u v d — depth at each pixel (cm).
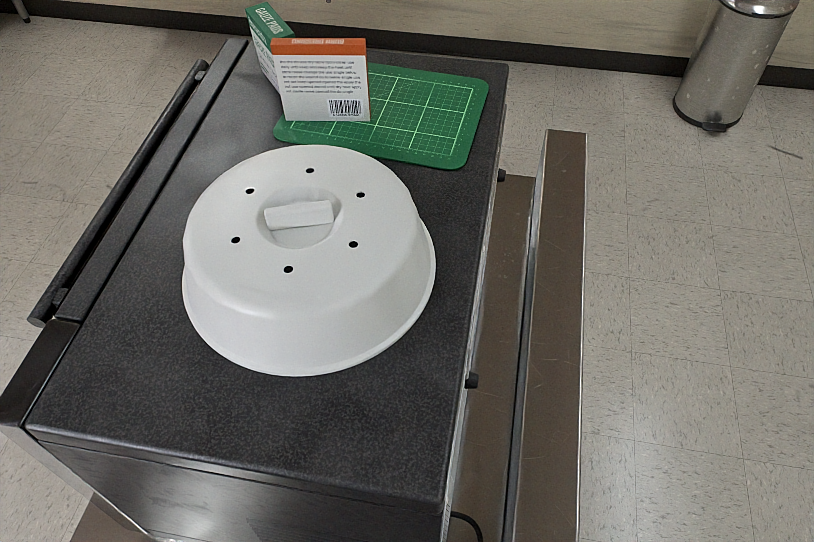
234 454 52.5
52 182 255.2
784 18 229.6
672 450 183.3
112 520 84.4
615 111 276.6
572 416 79.5
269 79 83.0
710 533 169.2
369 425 53.9
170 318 60.9
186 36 317.5
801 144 261.8
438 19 291.0
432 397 55.4
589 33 282.8
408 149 74.6
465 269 63.9
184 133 77.7
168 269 64.5
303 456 52.3
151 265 64.9
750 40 235.1
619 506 173.9
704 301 214.8
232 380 56.7
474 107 79.1
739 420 188.6
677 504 174.0
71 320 61.6
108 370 57.5
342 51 70.1
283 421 54.2
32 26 325.4
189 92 89.2
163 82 294.6
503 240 113.0
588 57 291.6
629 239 232.1
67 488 179.4
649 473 179.3
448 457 52.2
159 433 53.7
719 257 226.3
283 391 55.9
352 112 76.7
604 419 189.4
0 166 261.4
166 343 59.2
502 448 89.6
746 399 192.7
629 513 172.7
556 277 92.8
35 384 56.9
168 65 302.7
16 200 249.3
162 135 83.7
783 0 227.8
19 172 259.0
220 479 55.5
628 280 220.7
